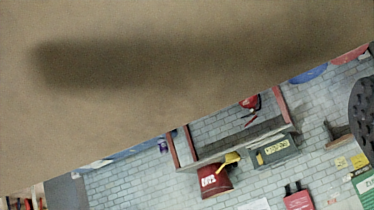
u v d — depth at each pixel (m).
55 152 0.124
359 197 2.165
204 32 0.103
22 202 5.091
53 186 2.961
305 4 0.102
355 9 0.105
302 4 0.102
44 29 0.095
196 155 2.588
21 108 0.110
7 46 0.096
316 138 2.388
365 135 0.092
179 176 2.591
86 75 0.106
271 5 0.101
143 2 0.095
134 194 2.647
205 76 0.112
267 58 0.112
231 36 0.105
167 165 2.649
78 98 0.111
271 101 2.575
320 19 0.106
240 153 2.310
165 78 0.111
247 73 0.114
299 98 2.519
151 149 2.733
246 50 0.109
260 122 2.548
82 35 0.098
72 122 0.117
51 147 0.123
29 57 0.099
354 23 0.108
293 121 2.477
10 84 0.104
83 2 0.092
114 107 0.115
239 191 2.423
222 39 0.105
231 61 0.110
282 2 0.101
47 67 0.102
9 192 0.136
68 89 0.108
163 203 2.555
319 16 0.105
